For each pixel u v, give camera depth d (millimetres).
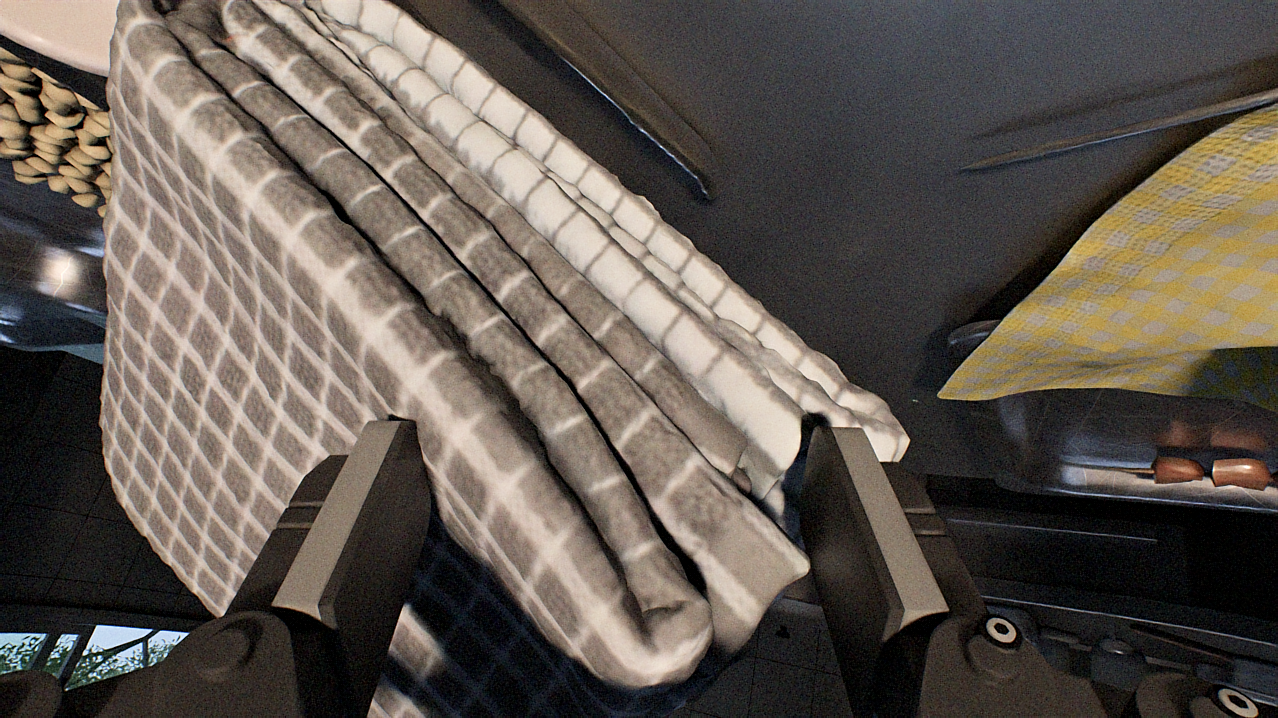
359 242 119
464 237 130
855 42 207
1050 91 210
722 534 115
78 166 360
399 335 112
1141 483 471
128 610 2625
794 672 2343
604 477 107
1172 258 251
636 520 104
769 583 114
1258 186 218
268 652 75
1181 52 191
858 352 400
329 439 144
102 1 202
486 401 109
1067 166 236
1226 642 1379
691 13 209
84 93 239
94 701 76
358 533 91
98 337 657
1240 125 199
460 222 131
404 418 116
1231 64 192
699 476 116
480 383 111
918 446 530
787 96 232
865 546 92
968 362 334
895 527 94
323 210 120
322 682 84
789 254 319
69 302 486
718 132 254
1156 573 1412
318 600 82
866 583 91
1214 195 223
